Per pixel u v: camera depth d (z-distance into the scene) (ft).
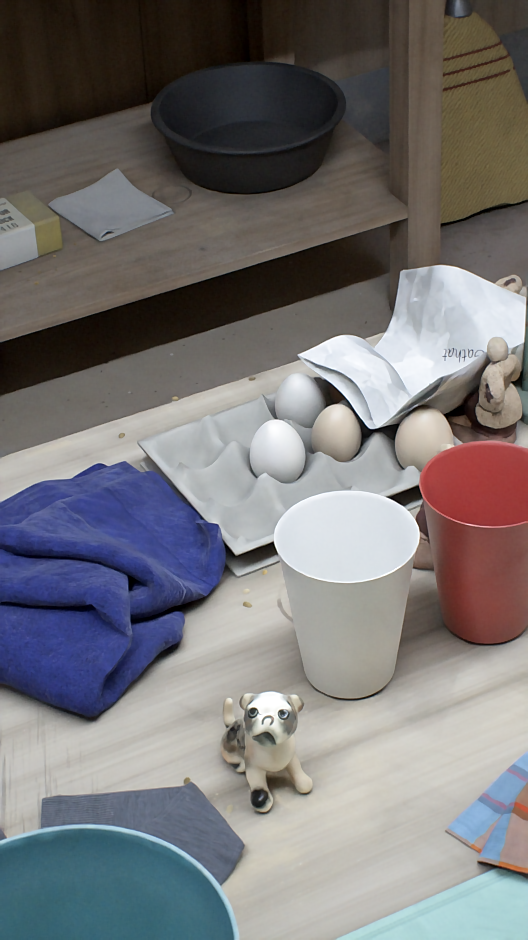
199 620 4.611
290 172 10.263
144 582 4.500
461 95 11.093
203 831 4.038
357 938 3.842
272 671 4.462
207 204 10.270
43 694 4.355
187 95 10.728
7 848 3.566
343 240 11.325
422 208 10.198
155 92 11.310
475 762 4.210
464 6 10.917
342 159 10.594
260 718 3.989
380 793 4.150
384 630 4.241
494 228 11.357
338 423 4.942
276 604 4.644
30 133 11.074
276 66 10.792
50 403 10.150
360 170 10.488
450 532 4.281
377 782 4.175
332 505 4.348
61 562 4.528
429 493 4.426
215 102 10.838
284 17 11.124
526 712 4.323
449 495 4.496
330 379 5.025
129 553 4.512
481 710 4.334
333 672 4.312
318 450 4.987
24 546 4.547
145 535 4.749
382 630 4.237
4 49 10.726
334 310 10.738
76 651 4.373
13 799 4.182
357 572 4.434
